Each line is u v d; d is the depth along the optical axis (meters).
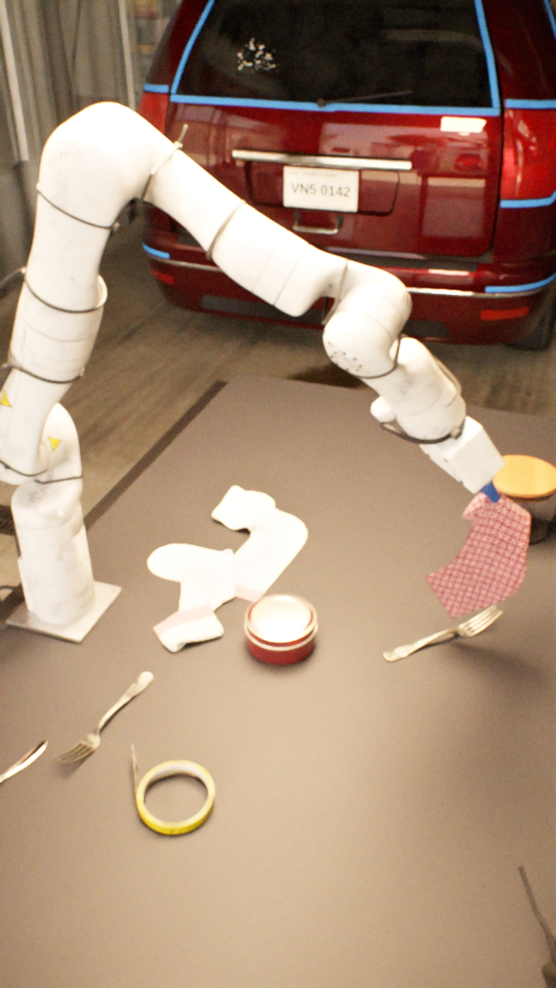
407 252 3.459
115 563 1.412
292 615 1.223
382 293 0.876
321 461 1.678
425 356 0.935
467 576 1.200
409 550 1.433
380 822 0.995
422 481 1.613
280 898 0.918
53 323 0.952
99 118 0.831
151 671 1.203
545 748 1.083
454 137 3.205
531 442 1.732
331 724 1.119
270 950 0.871
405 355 0.933
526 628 1.269
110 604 1.318
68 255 0.889
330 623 1.283
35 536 1.191
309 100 3.317
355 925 0.892
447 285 3.457
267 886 0.930
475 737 1.099
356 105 3.259
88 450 3.562
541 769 1.056
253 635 1.204
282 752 1.082
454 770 1.056
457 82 4.182
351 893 0.922
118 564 1.409
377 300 0.873
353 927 0.890
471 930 0.886
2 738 1.105
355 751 1.082
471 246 3.382
